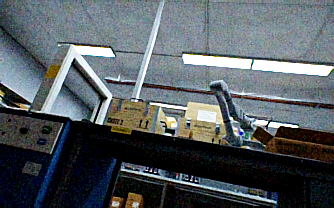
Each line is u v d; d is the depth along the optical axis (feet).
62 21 14.371
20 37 17.135
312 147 4.258
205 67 15.436
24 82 18.896
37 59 19.725
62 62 5.430
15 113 4.923
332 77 13.537
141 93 21.300
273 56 13.045
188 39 13.330
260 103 18.141
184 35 13.104
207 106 7.086
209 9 11.097
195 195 13.047
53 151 4.400
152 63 16.407
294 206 4.038
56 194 4.240
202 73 16.156
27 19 14.969
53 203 4.179
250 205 12.397
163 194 10.971
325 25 10.463
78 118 26.570
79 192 5.323
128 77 19.067
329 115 17.467
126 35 14.236
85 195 5.590
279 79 14.833
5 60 17.062
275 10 10.348
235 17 11.185
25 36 16.861
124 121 5.455
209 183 13.050
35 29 15.786
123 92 21.978
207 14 11.396
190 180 11.431
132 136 4.501
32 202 4.050
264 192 12.390
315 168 3.757
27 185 4.197
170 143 4.329
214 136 5.490
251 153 3.895
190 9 11.349
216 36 12.619
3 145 4.637
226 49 13.385
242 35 12.135
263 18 10.878
